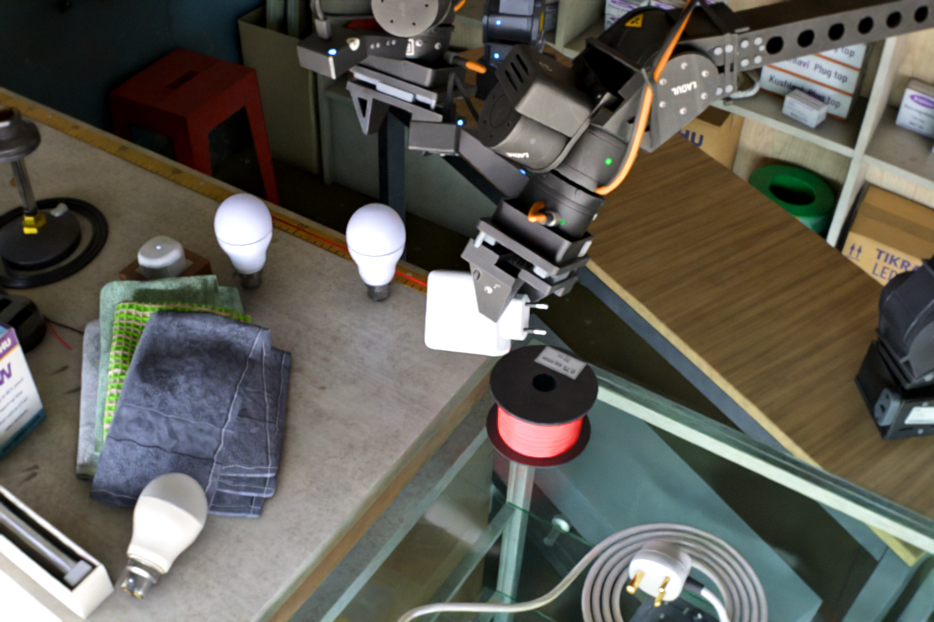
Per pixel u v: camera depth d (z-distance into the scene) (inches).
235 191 45.21
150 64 92.62
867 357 42.45
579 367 34.18
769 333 45.93
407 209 102.44
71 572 28.63
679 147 57.32
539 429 33.14
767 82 74.55
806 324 46.45
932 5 27.02
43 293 39.91
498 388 33.41
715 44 25.82
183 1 92.70
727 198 53.75
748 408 42.89
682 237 51.06
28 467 33.25
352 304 39.77
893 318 38.22
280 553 31.18
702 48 25.82
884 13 26.90
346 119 99.53
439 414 35.88
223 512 32.06
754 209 53.09
